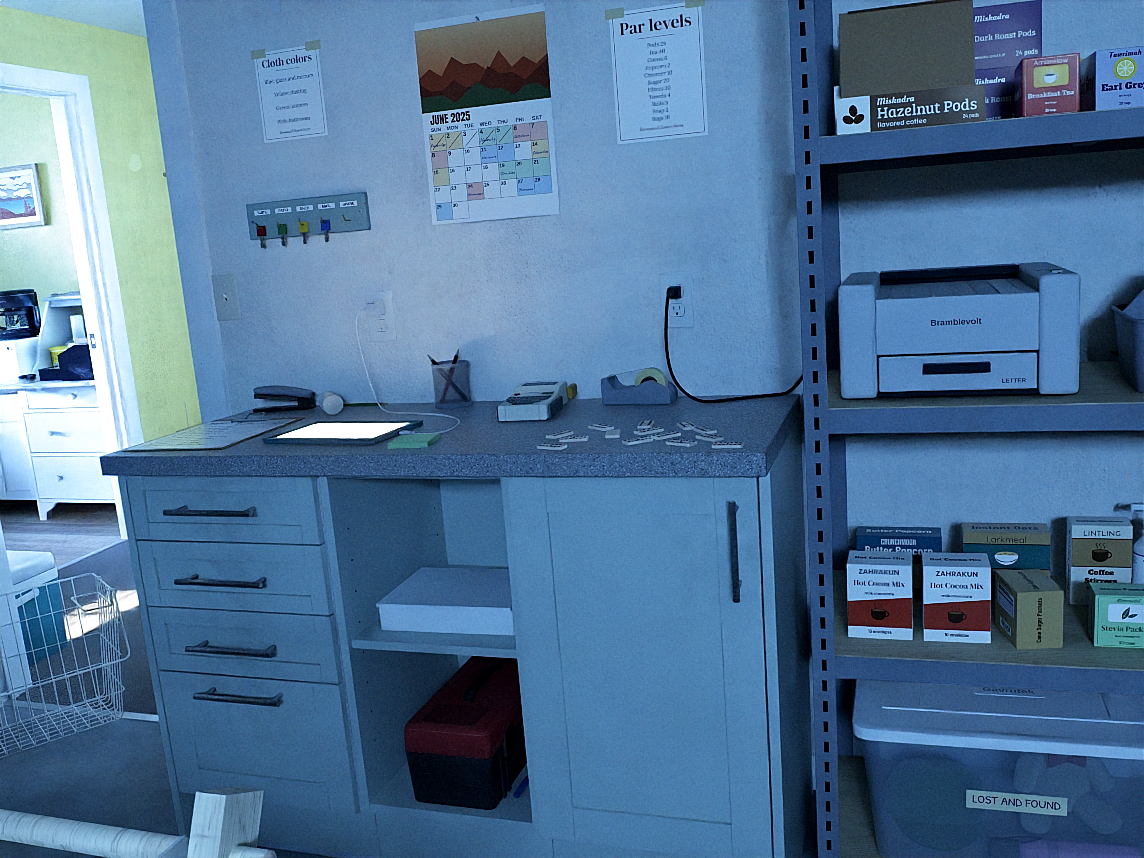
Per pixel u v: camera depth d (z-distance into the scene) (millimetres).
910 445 2038
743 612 1670
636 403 2074
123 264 4653
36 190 5405
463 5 2137
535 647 1804
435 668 2309
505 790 1988
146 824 2306
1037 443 1963
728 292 2089
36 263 5533
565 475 1675
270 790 2064
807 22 1512
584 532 1738
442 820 2025
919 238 1954
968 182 1906
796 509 1971
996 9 1639
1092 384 1649
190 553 2003
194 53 2358
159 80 2382
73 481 5166
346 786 2001
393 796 2036
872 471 2072
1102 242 1857
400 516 2162
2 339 5382
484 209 2203
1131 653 1613
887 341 1621
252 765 2076
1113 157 1823
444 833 2030
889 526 2084
